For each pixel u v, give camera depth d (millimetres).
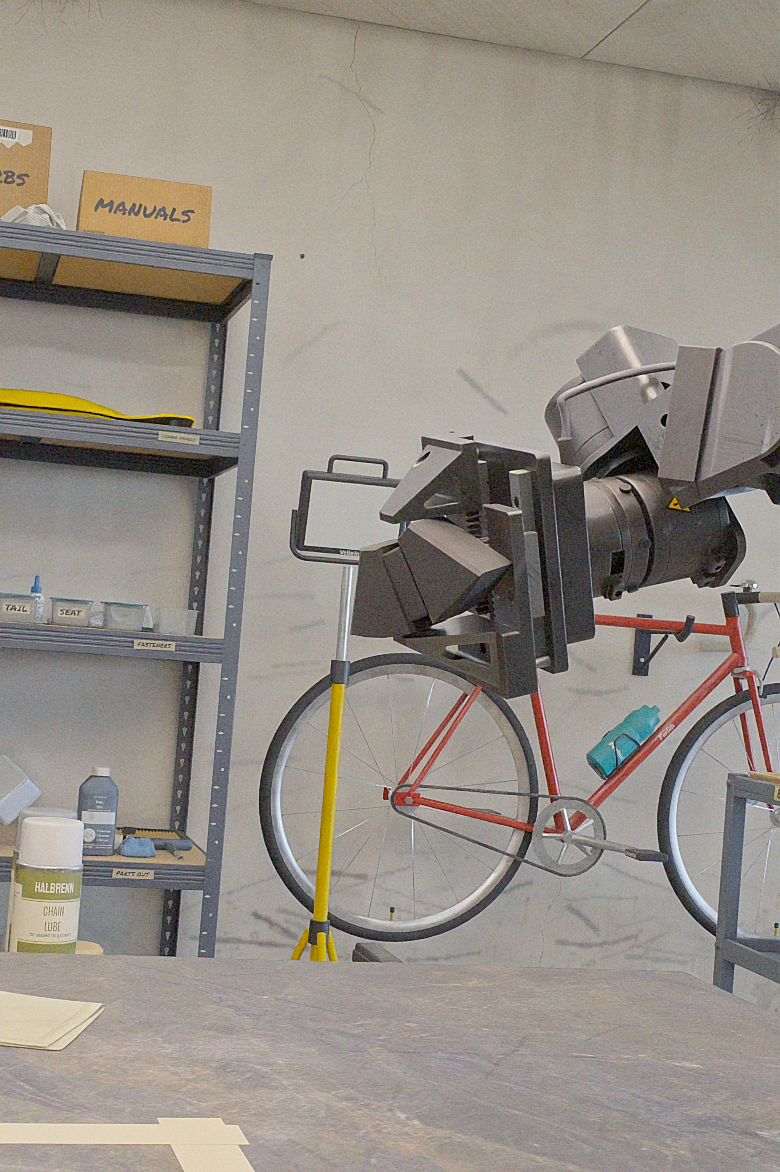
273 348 4327
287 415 4334
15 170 3765
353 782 4364
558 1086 958
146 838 3727
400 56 4416
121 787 4223
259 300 3701
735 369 798
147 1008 1071
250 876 4298
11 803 4046
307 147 4354
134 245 3641
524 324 4488
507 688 815
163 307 4243
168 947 4230
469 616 848
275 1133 825
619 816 4536
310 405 4348
